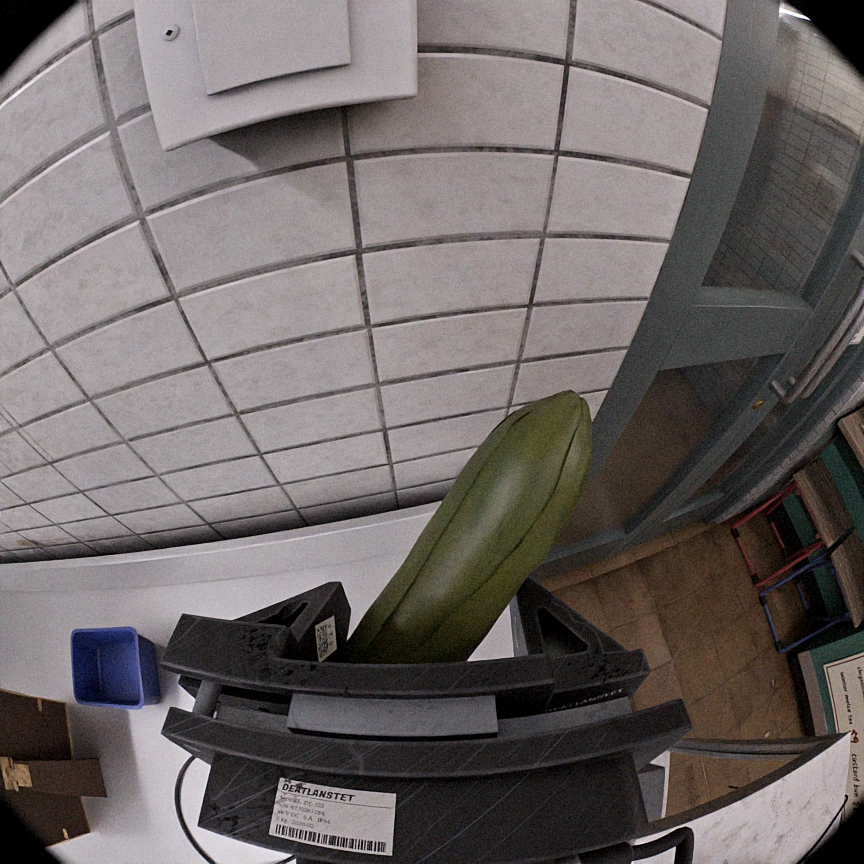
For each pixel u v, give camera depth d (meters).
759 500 1.312
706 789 0.719
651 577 1.227
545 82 0.120
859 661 0.557
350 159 0.140
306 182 0.143
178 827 0.216
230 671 0.066
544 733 0.053
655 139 0.145
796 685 0.861
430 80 0.115
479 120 0.134
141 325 0.172
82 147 0.084
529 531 0.096
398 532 0.390
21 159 0.068
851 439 0.684
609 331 0.267
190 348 0.196
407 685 0.065
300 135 0.124
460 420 0.316
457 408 0.302
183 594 0.397
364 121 0.126
